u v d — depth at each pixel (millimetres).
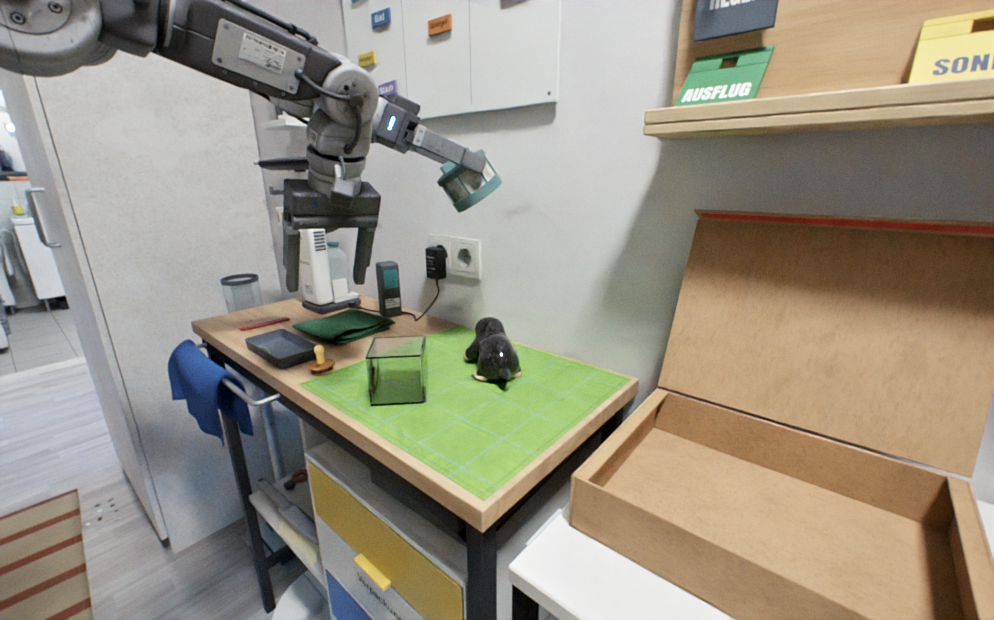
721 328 545
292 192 521
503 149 778
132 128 1163
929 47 386
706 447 554
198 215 1314
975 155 418
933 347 430
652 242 642
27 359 2988
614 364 732
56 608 1266
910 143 444
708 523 436
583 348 765
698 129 472
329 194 535
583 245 718
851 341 468
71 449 2004
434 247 928
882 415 446
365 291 1189
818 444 474
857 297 470
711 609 354
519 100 716
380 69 919
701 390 549
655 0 565
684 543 358
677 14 553
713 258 562
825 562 391
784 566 388
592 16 622
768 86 490
